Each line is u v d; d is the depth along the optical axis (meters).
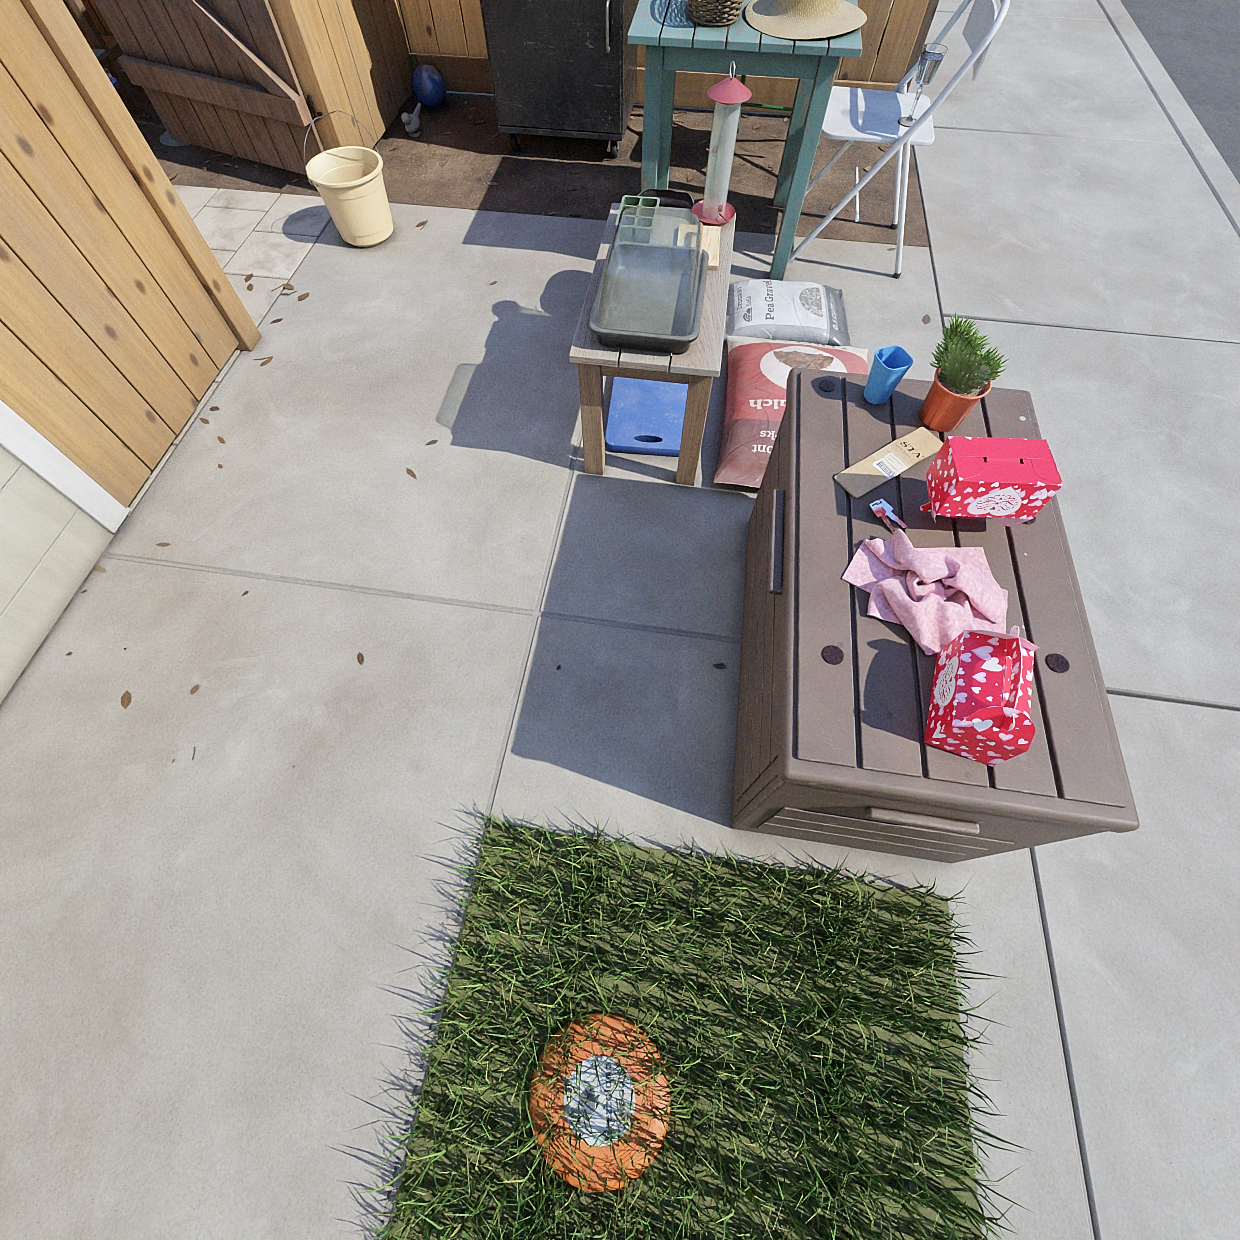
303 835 1.369
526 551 1.742
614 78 2.491
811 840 1.344
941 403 1.150
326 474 1.886
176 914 1.292
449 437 1.960
